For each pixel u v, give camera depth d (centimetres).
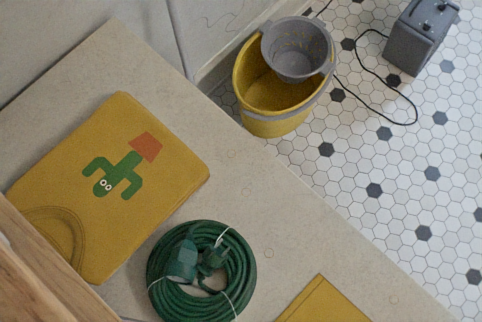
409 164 225.0
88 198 132.2
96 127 137.4
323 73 204.7
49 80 145.3
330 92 234.5
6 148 139.4
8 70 138.5
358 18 245.7
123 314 127.3
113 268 126.6
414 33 216.2
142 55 147.8
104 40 149.1
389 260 131.7
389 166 224.6
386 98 233.9
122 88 144.8
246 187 136.9
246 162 138.9
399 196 220.8
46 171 133.9
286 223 134.2
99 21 152.5
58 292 71.1
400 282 130.1
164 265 126.9
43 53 144.1
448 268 212.1
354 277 130.4
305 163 224.7
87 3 144.0
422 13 218.9
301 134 228.5
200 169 134.1
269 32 210.4
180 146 136.2
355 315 127.2
